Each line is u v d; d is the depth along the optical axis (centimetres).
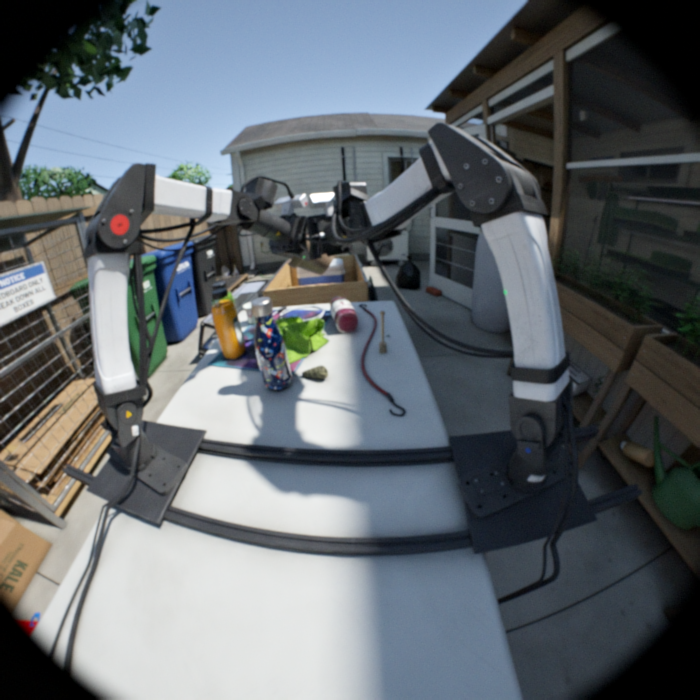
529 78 100.4
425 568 24.0
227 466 39.1
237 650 15.4
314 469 38.9
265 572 24.2
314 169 412.9
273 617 19.2
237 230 459.7
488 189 19.8
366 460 37.9
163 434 41.3
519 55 101.8
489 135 173.7
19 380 102.6
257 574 23.9
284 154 394.2
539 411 23.3
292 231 57.0
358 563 25.5
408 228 474.4
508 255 22.6
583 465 96.7
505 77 119.1
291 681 13.2
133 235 25.6
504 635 15.0
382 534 28.9
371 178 424.2
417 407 49.7
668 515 44.5
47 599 42.6
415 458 37.3
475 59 120.8
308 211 454.6
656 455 57.2
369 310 92.3
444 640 16.0
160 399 169.9
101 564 20.2
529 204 19.0
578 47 58.8
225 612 19.0
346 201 45.5
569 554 63.1
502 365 184.0
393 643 16.5
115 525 26.0
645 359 59.9
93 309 24.9
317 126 390.5
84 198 149.9
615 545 58.0
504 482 29.3
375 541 26.4
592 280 102.6
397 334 75.8
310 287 151.9
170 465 34.2
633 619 34.4
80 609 14.1
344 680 13.4
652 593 37.7
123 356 29.4
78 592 15.9
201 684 11.7
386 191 34.8
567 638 38.7
